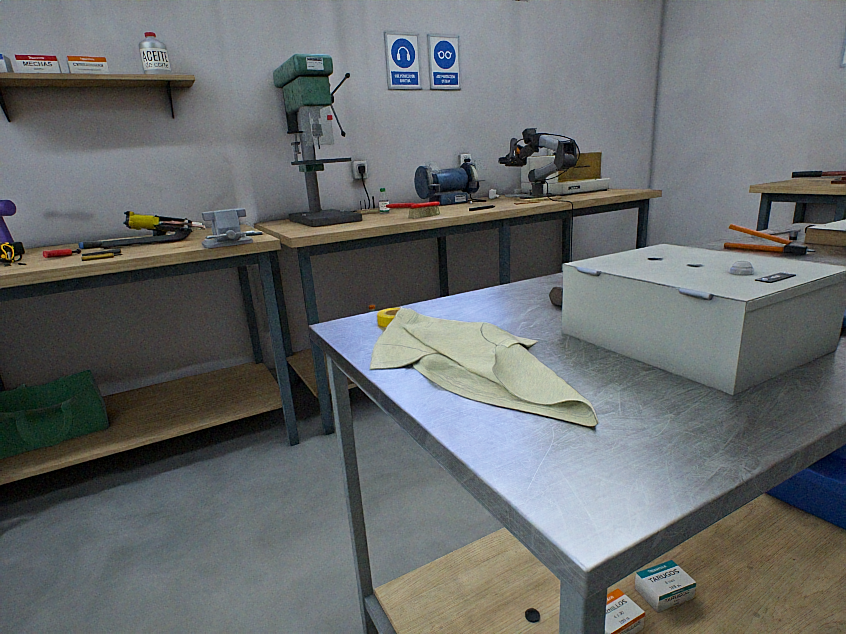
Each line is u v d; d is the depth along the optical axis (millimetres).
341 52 2549
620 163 3660
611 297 761
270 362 2771
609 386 668
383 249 2928
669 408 602
